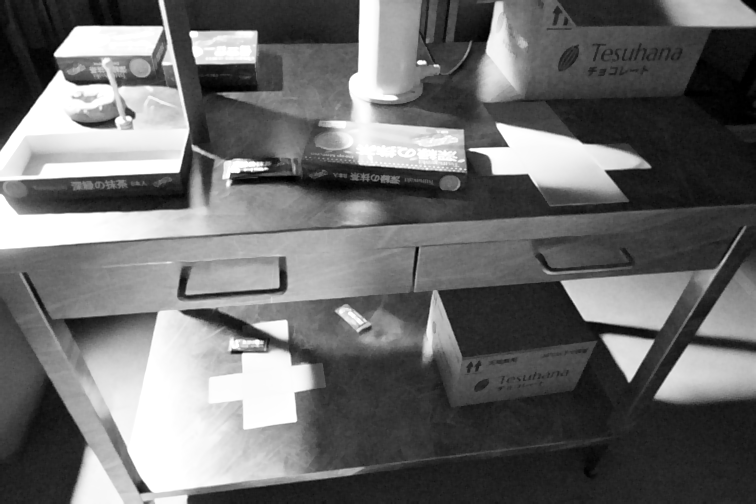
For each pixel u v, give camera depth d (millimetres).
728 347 1642
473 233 677
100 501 1215
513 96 937
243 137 789
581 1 794
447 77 986
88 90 828
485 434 1163
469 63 1041
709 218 722
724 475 1328
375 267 734
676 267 829
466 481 1288
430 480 1286
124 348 1539
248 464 1088
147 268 677
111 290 692
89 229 617
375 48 851
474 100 918
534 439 1159
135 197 667
